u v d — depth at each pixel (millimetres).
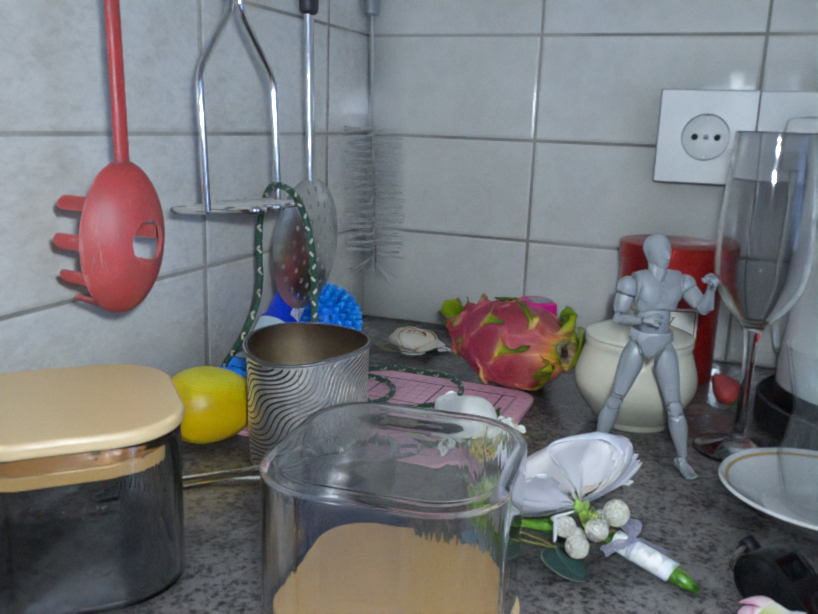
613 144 768
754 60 710
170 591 368
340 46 779
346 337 525
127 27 509
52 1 452
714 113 689
